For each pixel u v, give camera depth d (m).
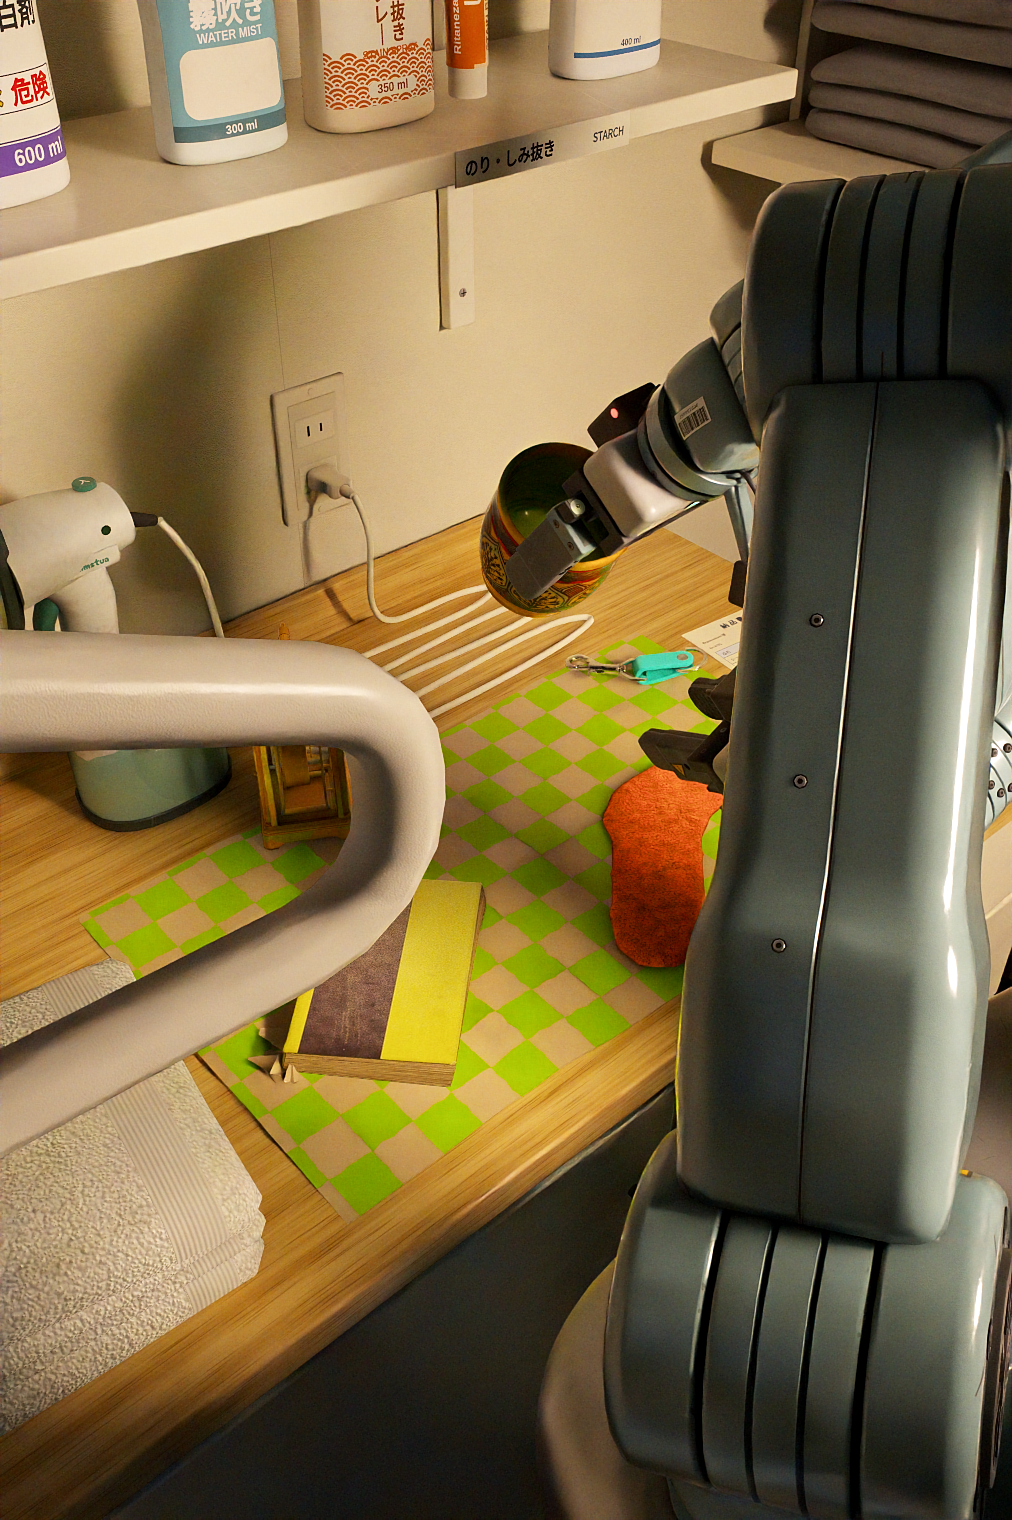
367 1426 0.844
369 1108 0.850
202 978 0.128
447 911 0.957
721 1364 0.394
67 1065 0.121
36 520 0.891
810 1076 0.393
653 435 0.725
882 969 0.387
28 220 0.738
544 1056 0.877
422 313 1.182
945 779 0.396
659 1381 0.402
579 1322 0.625
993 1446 0.389
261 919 0.134
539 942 0.958
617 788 1.078
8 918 0.978
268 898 0.988
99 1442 0.693
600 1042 0.890
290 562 1.217
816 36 1.322
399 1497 0.930
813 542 0.418
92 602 0.943
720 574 1.343
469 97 0.936
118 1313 0.695
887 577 0.408
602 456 0.741
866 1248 0.395
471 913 0.956
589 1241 0.938
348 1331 0.777
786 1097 0.396
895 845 0.397
